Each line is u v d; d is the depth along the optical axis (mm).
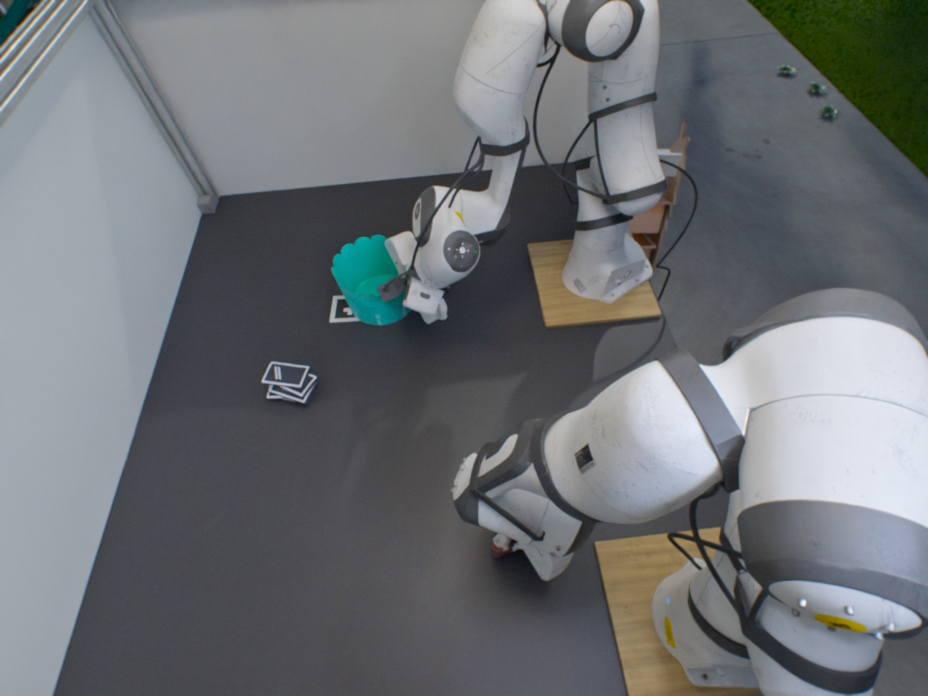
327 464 1023
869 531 251
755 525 291
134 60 1158
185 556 931
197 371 1163
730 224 2551
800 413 299
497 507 592
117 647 852
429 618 860
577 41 674
